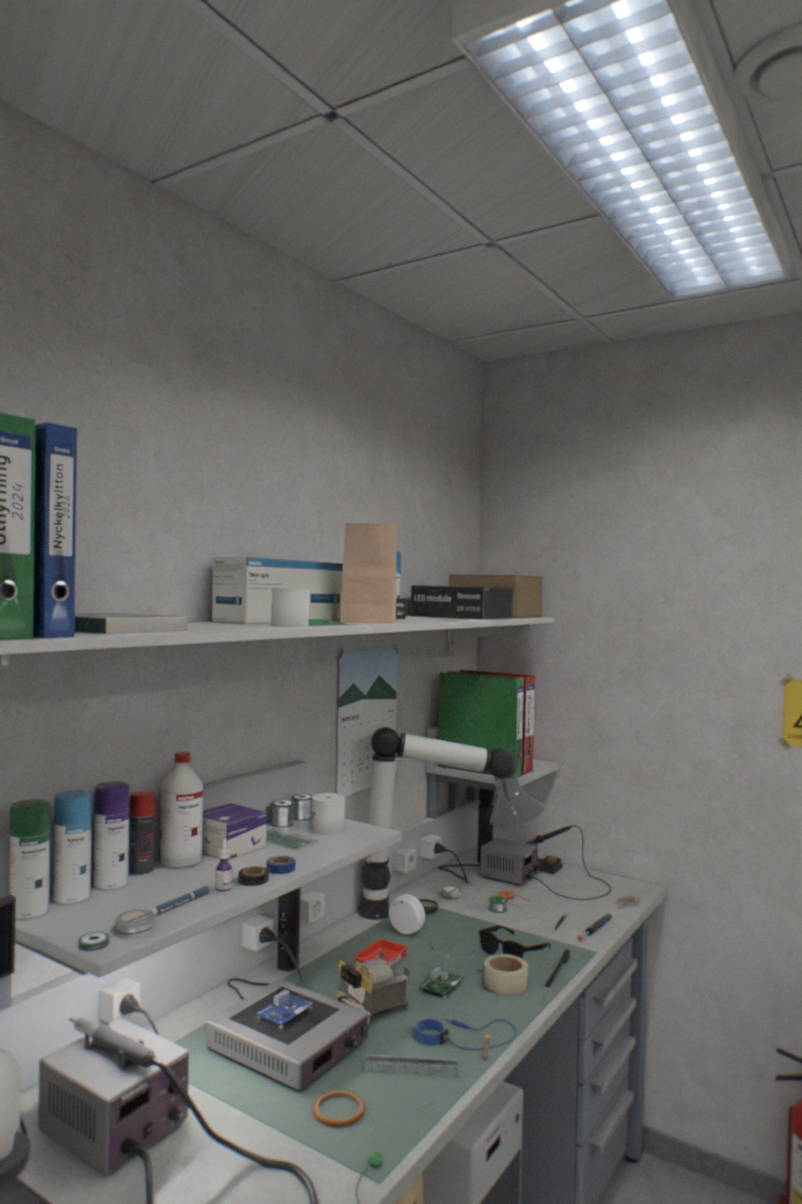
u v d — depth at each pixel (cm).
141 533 169.7
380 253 202.4
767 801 243.2
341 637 228.8
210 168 162.6
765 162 155.9
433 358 266.5
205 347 183.1
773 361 241.8
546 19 112.7
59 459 118.8
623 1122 253.0
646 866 263.8
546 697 283.2
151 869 162.8
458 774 262.0
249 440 195.7
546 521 282.9
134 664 169.1
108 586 163.2
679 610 257.5
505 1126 212.1
